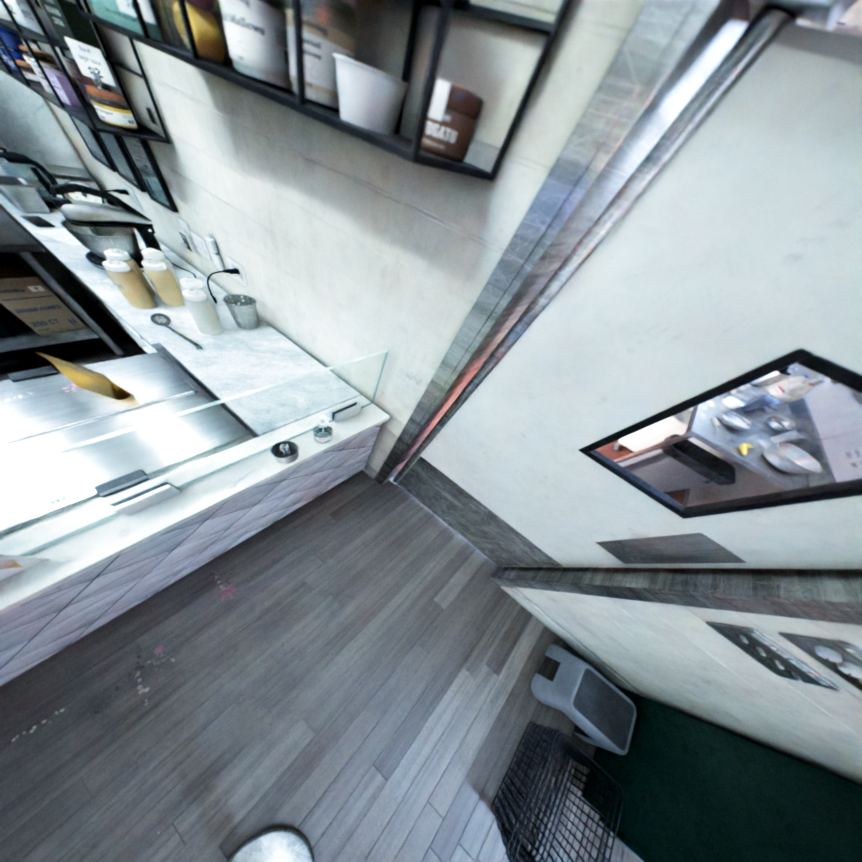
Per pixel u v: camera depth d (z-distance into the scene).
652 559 0.857
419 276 0.673
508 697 1.306
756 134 0.334
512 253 0.508
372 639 1.320
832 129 0.305
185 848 0.870
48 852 0.814
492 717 1.246
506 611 1.546
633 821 1.003
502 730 1.227
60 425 0.828
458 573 1.614
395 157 0.539
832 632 0.578
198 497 0.781
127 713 1.008
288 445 0.922
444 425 1.107
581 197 0.407
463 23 0.379
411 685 1.248
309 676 1.186
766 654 0.713
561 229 0.449
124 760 0.944
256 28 0.419
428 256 0.625
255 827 0.924
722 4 0.271
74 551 0.642
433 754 1.129
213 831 0.900
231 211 0.997
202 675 1.113
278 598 1.333
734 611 0.702
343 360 1.155
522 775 1.135
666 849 0.905
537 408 0.779
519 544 1.326
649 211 0.425
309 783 1.008
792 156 0.329
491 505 1.267
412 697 1.224
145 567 0.896
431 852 0.977
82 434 0.827
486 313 0.613
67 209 1.117
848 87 0.288
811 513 0.532
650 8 0.288
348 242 0.745
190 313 1.275
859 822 0.740
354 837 0.958
